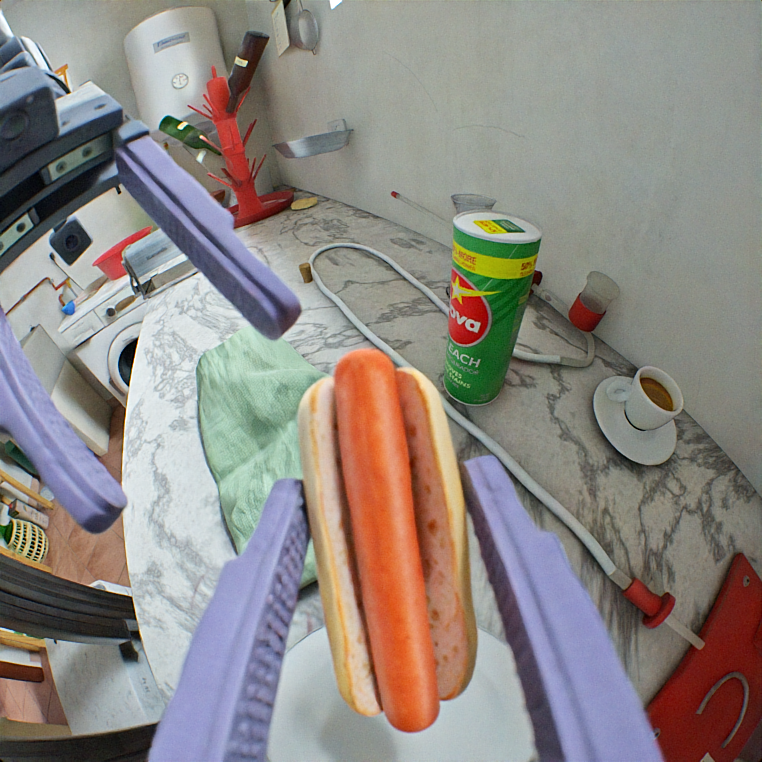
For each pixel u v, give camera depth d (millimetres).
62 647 213
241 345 304
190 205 67
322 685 133
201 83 601
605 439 246
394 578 66
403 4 232
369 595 67
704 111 79
